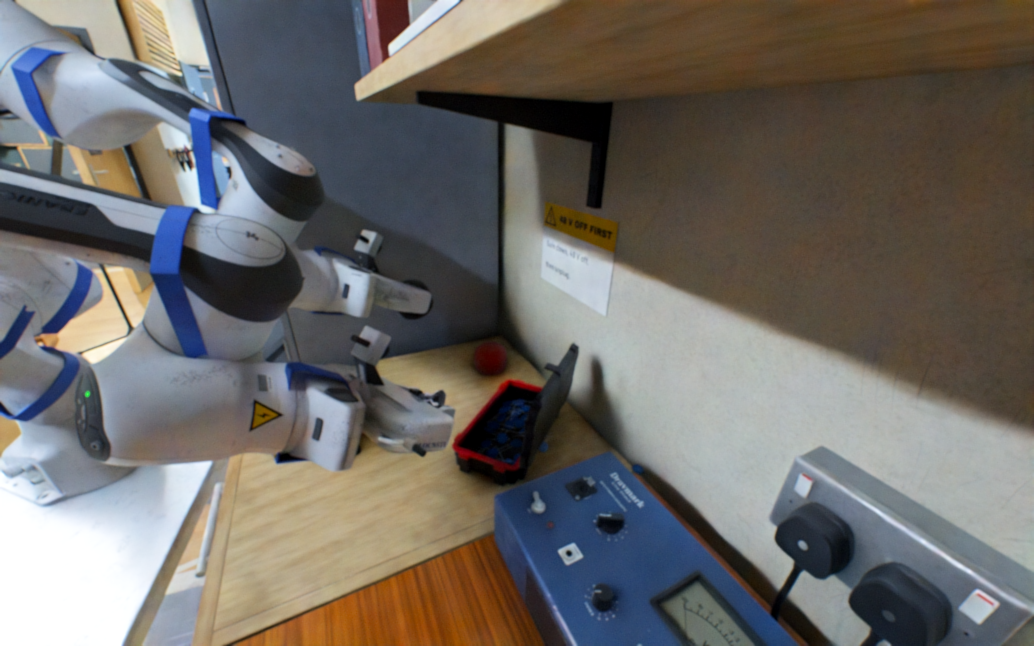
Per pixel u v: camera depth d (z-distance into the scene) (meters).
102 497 0.689
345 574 0.453
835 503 0.331
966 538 0.285
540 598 0.370
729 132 0.396
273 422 0.346
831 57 0.211
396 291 0.592
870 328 0.321
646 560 0.387
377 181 0.748
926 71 0.246
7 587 0.552
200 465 0.759
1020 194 0.241
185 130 0.464
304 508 0.531
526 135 0.749
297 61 0.626
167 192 4.033
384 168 0.744
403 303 0.592
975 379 0.273
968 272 0.266
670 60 0.229
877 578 0.292
